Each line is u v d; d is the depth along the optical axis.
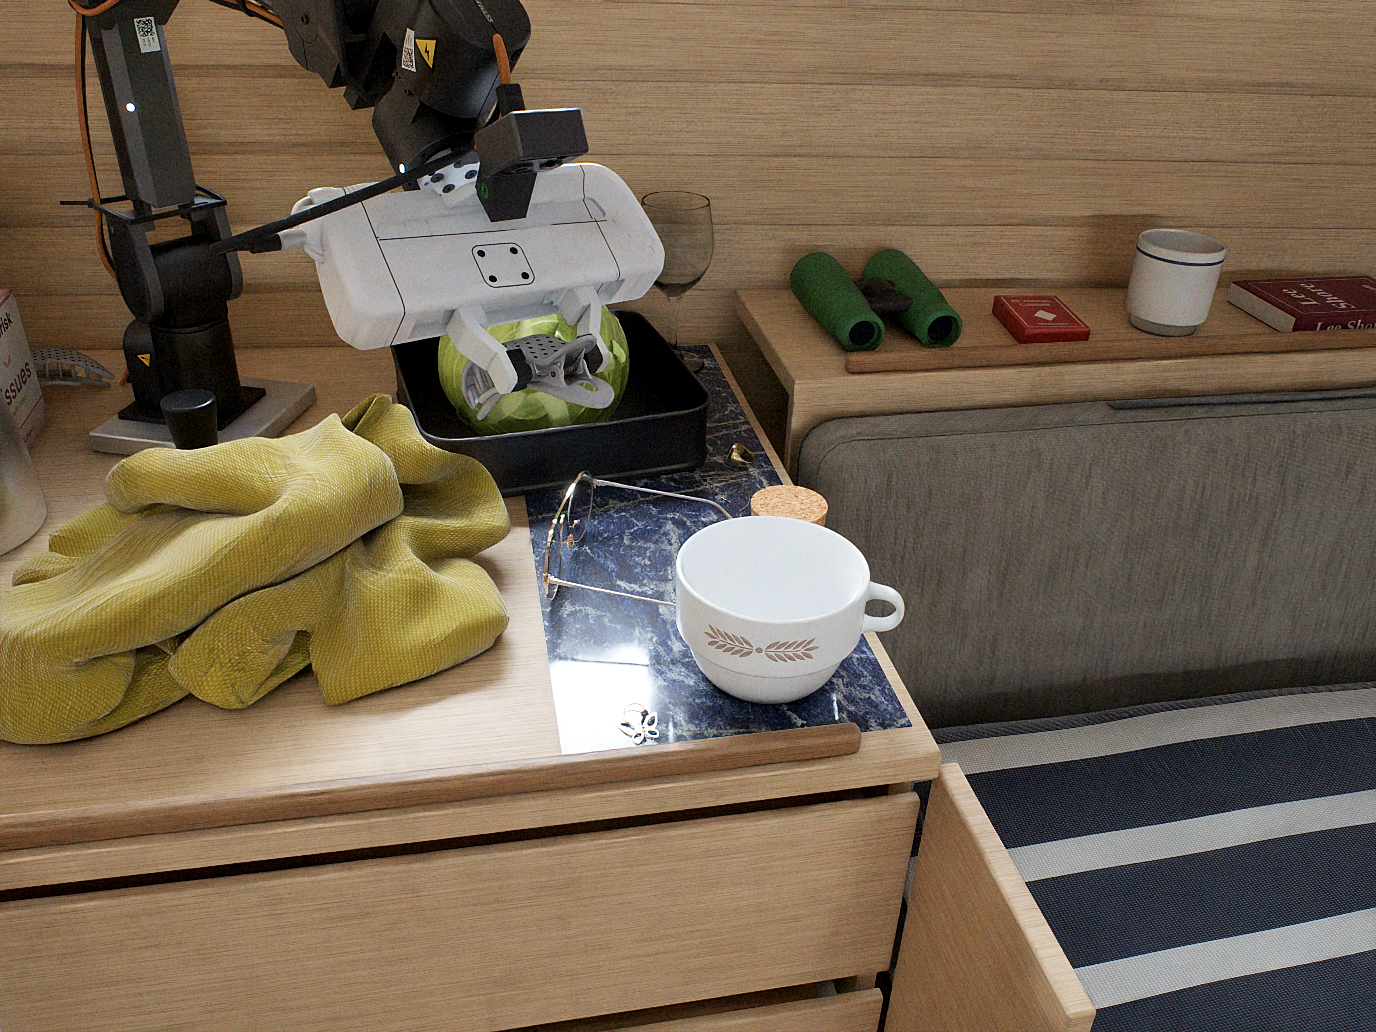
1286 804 0.982
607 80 1.088
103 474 0.943
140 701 0.680
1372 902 0.890
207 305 0.957
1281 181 1.207
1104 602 1.091
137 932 0.649
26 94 1.034
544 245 0.637
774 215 1.174
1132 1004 0.803
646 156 1.125
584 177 0.665
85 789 0.636
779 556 0.763
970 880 0.664
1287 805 0.981
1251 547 1.099
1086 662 1.117
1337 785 1.004
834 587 0.744
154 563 0.702
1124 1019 0.793
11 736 0.647
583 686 0.728
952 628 1.065
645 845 0.694
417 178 0.591
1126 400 1.070
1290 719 1.069
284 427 1.019
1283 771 1.017
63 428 1.011
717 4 1.063
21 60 1.019
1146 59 1.127
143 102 0.866
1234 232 1.231
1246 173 1.199
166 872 0.667
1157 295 1.103
